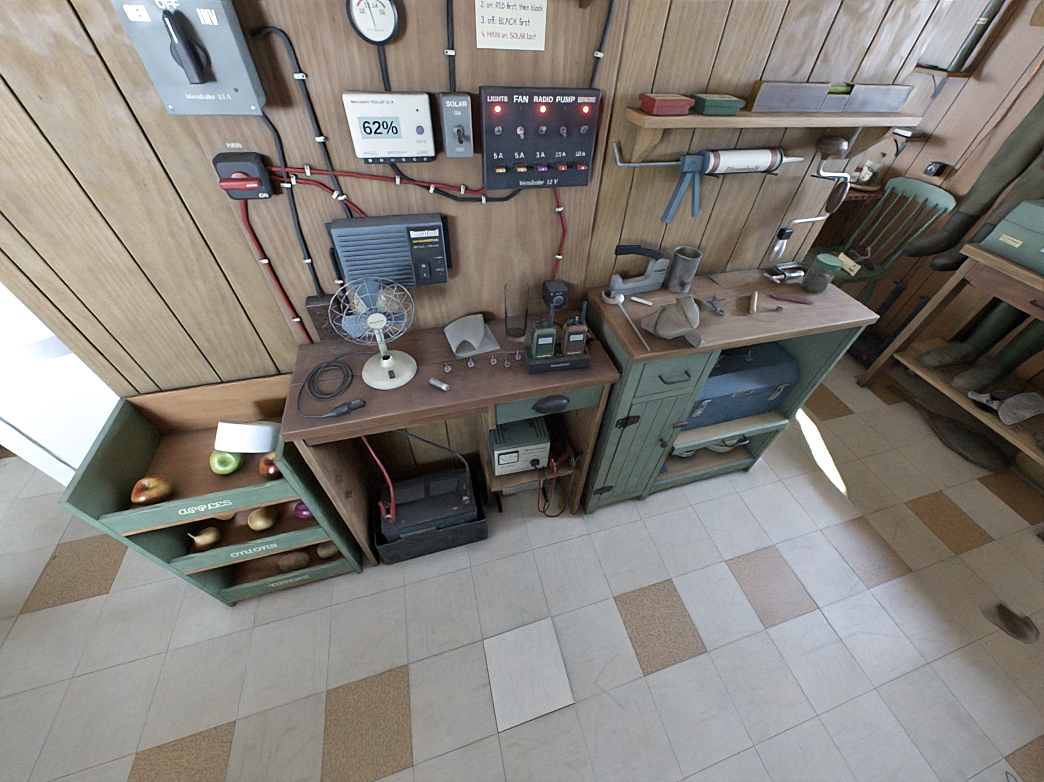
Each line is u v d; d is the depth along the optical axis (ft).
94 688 3.636
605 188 3.171
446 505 4.386
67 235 2.394
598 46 2.448
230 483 3.235
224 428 3.095
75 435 3.875
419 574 4.496
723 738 3.646
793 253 4.305
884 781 3.504
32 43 1.858
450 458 5.114
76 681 3.663
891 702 3.911
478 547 4.750
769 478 5.688
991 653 4.268
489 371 3.182
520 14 2.235
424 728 3.574
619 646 4.113
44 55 1.893
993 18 5.869
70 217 2.339
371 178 2.570
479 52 2.303
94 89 2.015
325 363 3.102
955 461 6.110
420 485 4.499
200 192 2.435
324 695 3.696
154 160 2.270
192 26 1.763
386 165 2.564
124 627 3.979
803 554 4.923
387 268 2.840
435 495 4.442
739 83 2.906
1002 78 6.004
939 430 6.527
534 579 4.530
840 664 4.114
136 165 2.263
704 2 2.500
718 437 4.591
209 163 2.351
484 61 2.338
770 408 4.874
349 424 2.759
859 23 2.855
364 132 2.317
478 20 2.202
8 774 3.228
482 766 3.422
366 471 4.682
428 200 2.787
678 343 3.270
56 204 2.281
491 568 4.588
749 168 3.212
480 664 3.935
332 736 3.501
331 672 3.821
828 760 3.581
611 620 4.279
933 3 2.906
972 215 6.083
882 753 3.636
